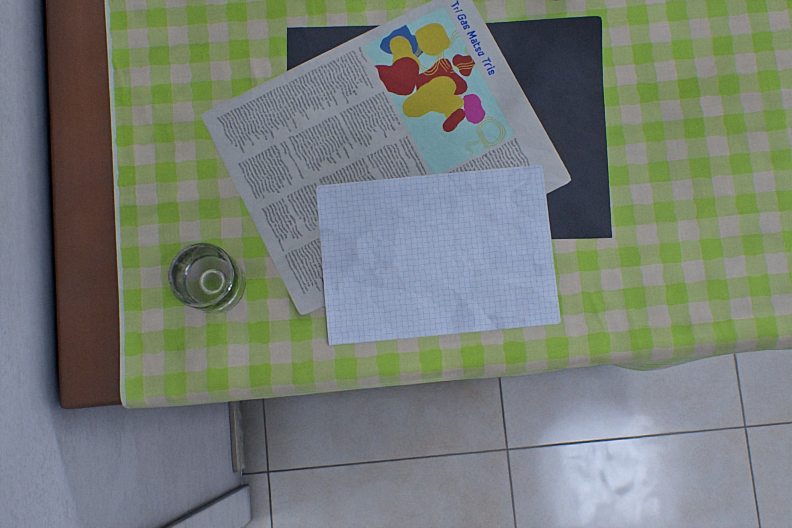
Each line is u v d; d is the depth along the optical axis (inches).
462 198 32.23
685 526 64.88
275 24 33.33
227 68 33.09
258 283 31.90
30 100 32.59
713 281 31.80
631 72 32.96
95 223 32.30
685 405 66.16
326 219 32.15
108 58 33.18
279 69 33.07
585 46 32.88
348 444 65.90
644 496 65.21
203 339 31.61
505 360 31.35
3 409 28.11
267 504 65.33
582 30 32.75
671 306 31.67
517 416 66.11
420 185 32.31
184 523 46.37
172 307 31.79
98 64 33.19
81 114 32.91
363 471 65.61
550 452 65.71
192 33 33.30
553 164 32.42
